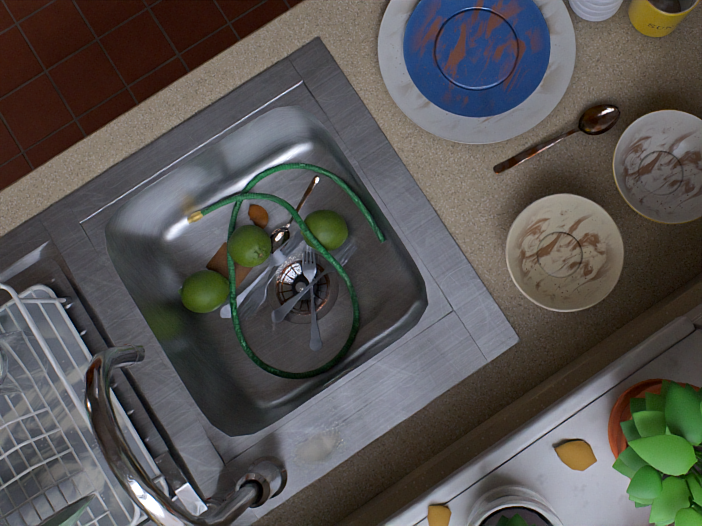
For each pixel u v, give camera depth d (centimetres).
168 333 110.8
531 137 110.3
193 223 125.2
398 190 109.0
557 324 106.8
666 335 91.8
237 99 110.9
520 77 109.4
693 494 76.2
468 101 108.8
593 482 89.6
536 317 106.9
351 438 104.5
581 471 89.7
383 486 104.0
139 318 106.7
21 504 93.3
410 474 103.1
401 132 110.4
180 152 109.8
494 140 107.8
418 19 110.0
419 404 105.1
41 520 99.9
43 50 206.5
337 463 104.1
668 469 70.5
